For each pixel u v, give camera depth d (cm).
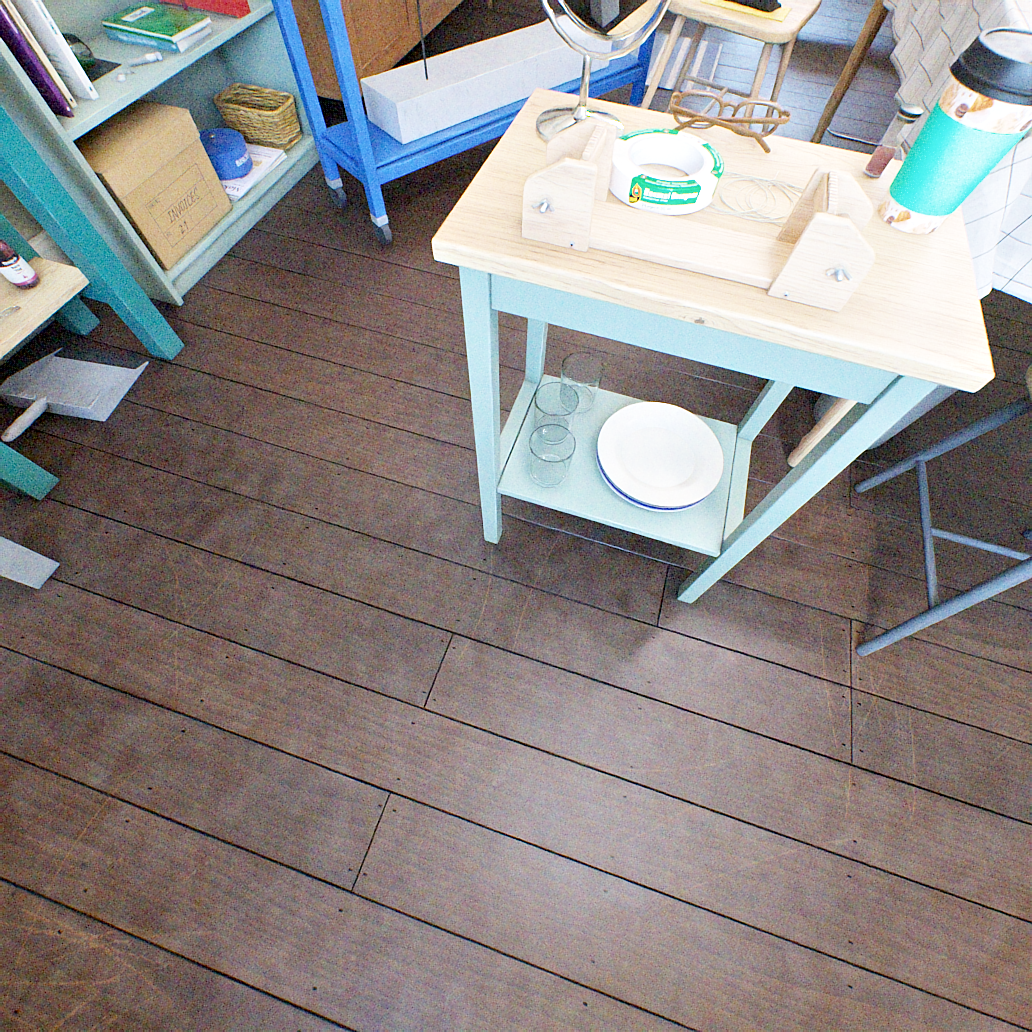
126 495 109.0
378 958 74.0
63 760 84.4
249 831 80.8
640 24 46.0
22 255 113.0
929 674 98.1
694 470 86.6
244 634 95.8
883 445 125.4
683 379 133.2
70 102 105.4
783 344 43.2
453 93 142.3
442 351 134.3
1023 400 82.2
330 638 96.2
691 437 89.5
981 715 94.7
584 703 92.6
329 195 166.4
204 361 128.7
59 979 71.3
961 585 107.7
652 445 89.0
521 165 51.7
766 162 54.2
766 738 91.1
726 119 53.3
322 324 137.1
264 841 80.2
